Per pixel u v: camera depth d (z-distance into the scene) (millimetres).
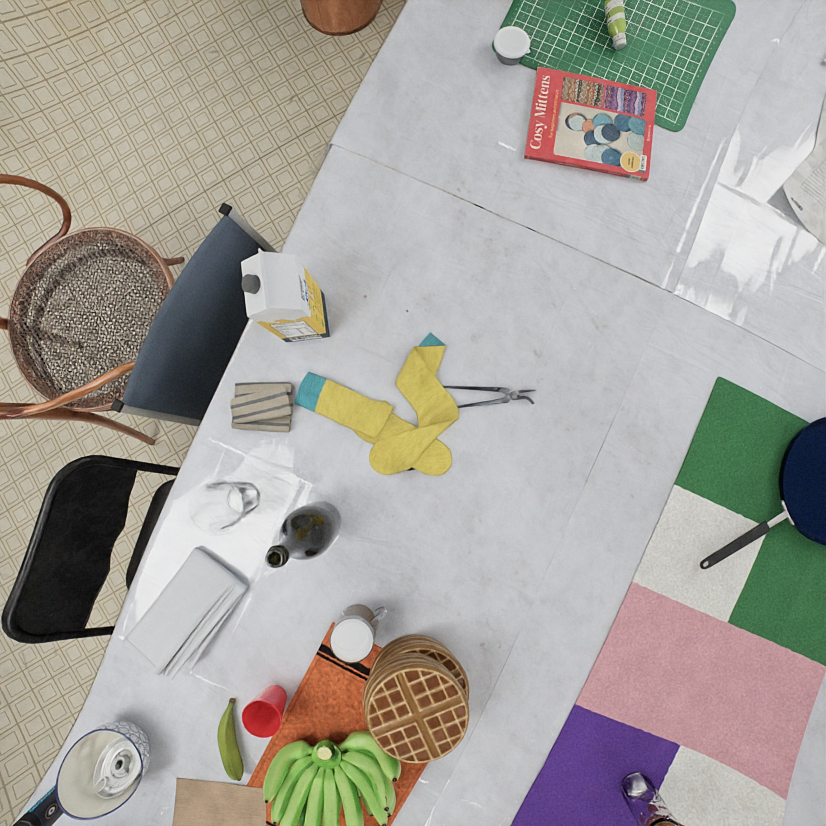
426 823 985
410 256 1020
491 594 999
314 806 889
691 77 1024
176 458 1754
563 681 993
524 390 1001
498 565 1001
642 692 987
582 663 994
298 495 1008
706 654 986
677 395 1008
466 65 1031
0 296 1776
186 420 1202
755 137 1022
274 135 1784
